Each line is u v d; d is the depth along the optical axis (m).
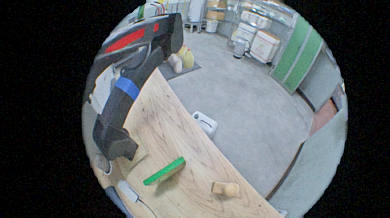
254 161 1.034
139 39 0.119
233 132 1.171
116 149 0.139
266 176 0.957
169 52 0.222
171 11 1.885
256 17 1.313
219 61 1.835
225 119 1.237
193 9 1.982
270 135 1.221
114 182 0.169
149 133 0.284
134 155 0.229
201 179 0.248
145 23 0.104
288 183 0.731
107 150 0.119
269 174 0.970
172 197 0.207
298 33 0.920
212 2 1.616
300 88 1.782
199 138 0.305
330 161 0.367
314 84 1.436
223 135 1.136
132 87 0.164
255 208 0.213
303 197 0.375
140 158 0.230
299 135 1.298
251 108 1.381
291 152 1.138
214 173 0.261
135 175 0.211
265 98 1.531
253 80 1.703
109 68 0.272
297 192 0.492
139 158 0.229
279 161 1.060
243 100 1.427
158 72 0.419
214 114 1.248
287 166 1.033
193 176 0.249
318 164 0.514
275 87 1.743
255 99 1.478
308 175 0.544
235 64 1.869
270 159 1.063
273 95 1.610
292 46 1.185
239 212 0.205
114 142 0.133
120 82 0.150
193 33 2.612
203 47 2.081
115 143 0.136
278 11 1.050
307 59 1.086
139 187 0.196
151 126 0.296
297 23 0.785
